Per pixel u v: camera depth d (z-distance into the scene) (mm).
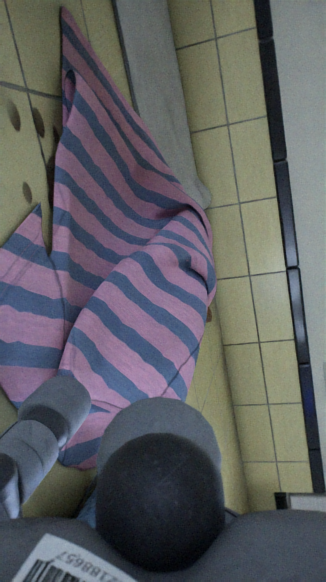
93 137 287
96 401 248
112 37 372
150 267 289
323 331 679
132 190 357
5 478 133
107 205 315
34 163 234
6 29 223
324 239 640
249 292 675
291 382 700
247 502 766
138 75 411
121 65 386
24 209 221
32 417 168
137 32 424
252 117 604
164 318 280
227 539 65
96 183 298
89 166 288
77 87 265
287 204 622
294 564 60
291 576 58
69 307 246
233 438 706
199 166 639
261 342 693
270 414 725
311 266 656
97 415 254
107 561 62
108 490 70
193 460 72
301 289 652
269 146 609
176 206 367
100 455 83
